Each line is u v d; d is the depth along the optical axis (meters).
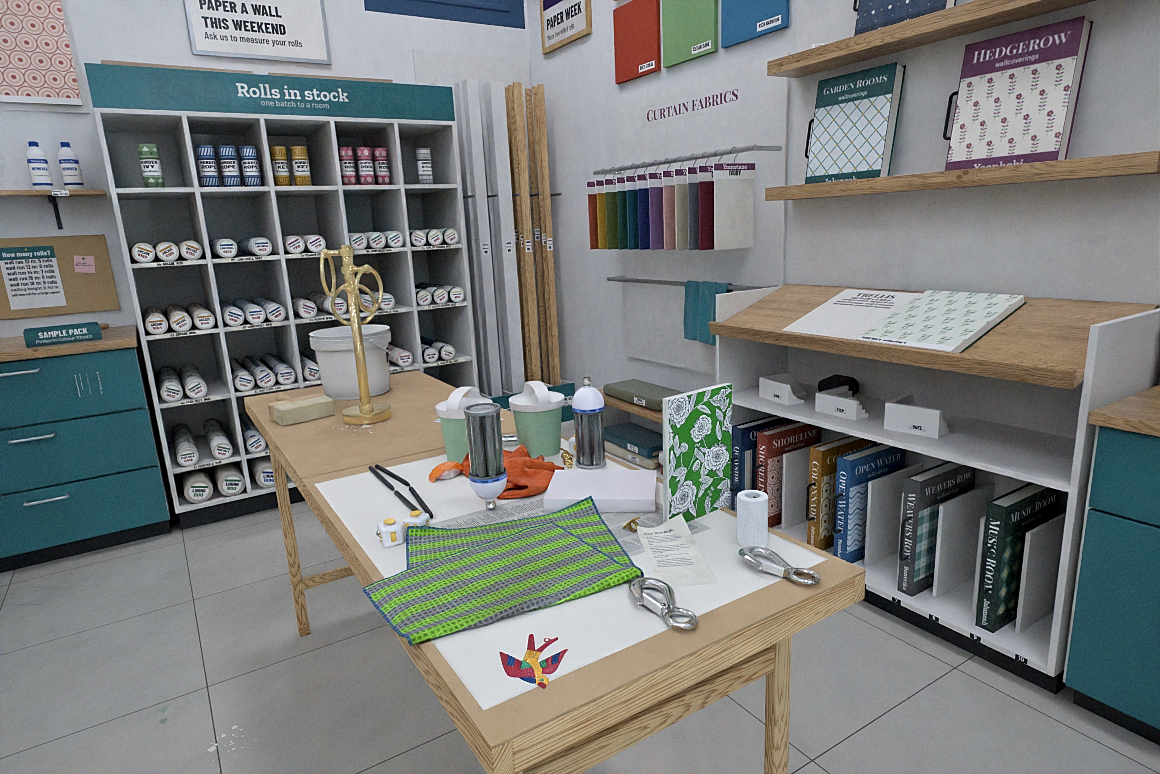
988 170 1.926
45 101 3.010
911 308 2.134
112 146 3.174
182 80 2.818
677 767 1.647
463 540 1.074
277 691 1.998
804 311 2.447
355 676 2.046
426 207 3.923
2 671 2.165
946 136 2.088
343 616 2.371
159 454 3.427
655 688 0.755
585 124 3.807
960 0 2.055
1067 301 1.922
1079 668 1.702
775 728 1.039
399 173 3.343
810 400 2.532
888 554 2.389
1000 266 2.082
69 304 3.192
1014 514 1.881
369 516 1.192
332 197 3.333
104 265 3.236
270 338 3.672
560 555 1.005
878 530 2.331
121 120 2.886
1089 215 1.869
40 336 2.754
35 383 2.722
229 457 3.191
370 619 2.344
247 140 3.358
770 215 2.793
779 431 2.606
